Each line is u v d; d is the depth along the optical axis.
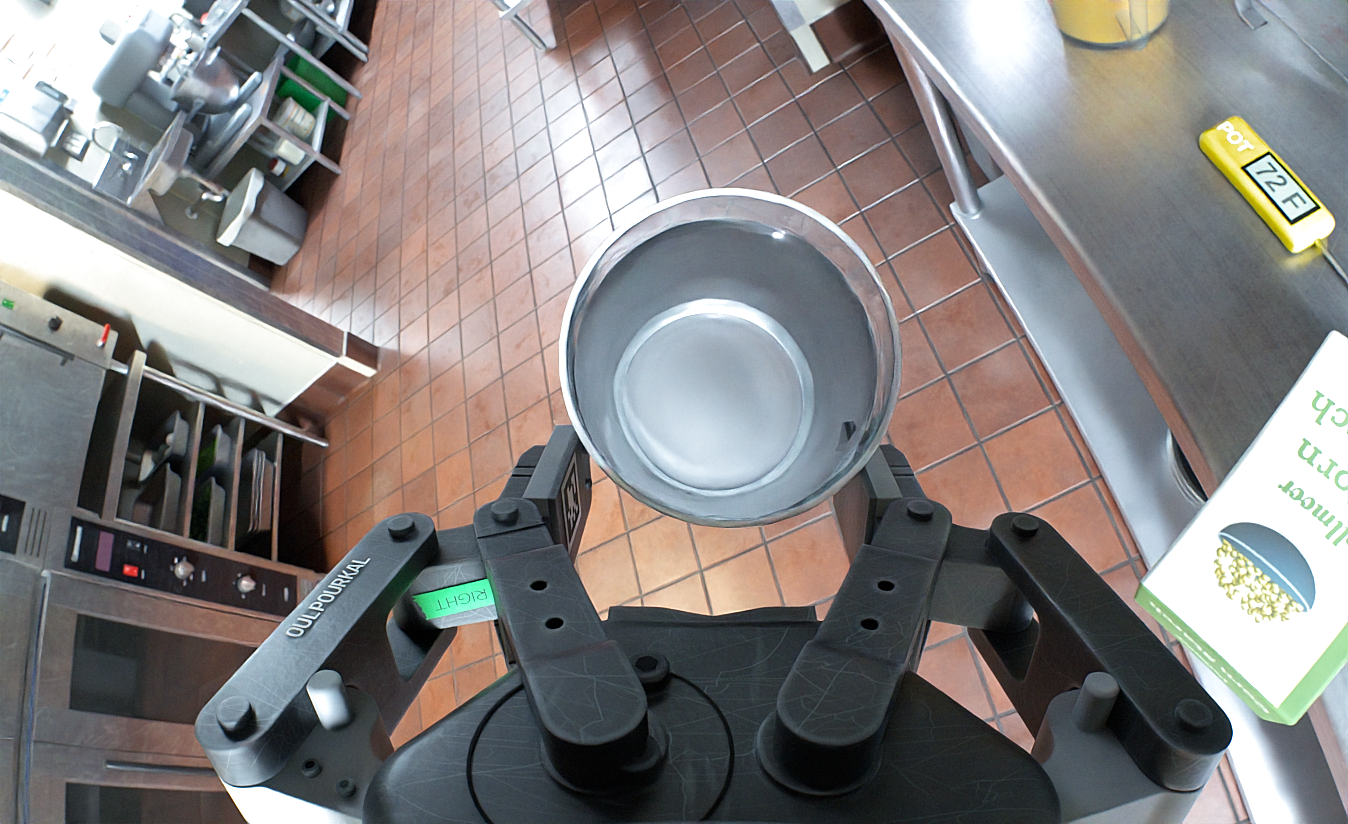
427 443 2.165
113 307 1.855
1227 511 0.269
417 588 0.120
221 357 2.188
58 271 1.671
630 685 0.078
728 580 1.472
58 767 1.110
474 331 2.230
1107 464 0.933
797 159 1.770
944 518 0.122
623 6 2.507
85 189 2.542
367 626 0.101
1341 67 0.318
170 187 3.015
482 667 1.740
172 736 1.381
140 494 2.025
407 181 2.904
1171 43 0.409
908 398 1.400
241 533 2.218
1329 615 0.230
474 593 0.124
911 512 0.122
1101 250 0.397
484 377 2.122
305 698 0.085
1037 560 0.109
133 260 1.742
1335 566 0.235
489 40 3.023
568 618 0.093
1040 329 1.052
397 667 0.109
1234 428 0.325
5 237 1.507
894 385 0.126
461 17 3.339
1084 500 1.154
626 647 0.096
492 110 2.724
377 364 2.478
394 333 2.501
